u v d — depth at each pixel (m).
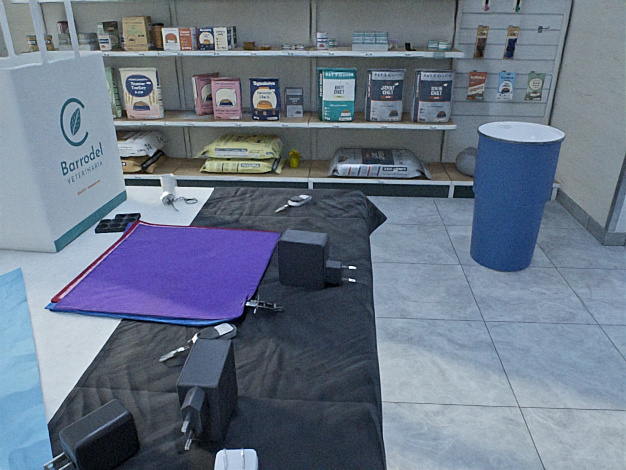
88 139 0.779
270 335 0.539
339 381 0.471
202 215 0.842
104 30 3.263
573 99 3.153
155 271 0.651
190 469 0.382
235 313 0.555
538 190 2.231
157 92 3.271
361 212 0.856
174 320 0.558
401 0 3.221
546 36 3.254
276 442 0.407
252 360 0.501
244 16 3.333
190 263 0.671
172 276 0.639
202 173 3.462
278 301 0.600
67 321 0.563
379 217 0.966
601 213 2.773
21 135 0.637
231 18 3.344
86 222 0.786
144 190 0.958
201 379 0.382
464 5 3.207
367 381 0.470
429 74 3.090
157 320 0.558
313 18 3.294
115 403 0.386
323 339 0.532
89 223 0.794
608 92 2.719
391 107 3.195
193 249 0.709
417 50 3.112
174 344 0.524
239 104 3.274
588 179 2.935
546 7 3.175
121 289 0.610
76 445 0.349
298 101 3.350
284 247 0.610
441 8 3.226
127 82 3.244
